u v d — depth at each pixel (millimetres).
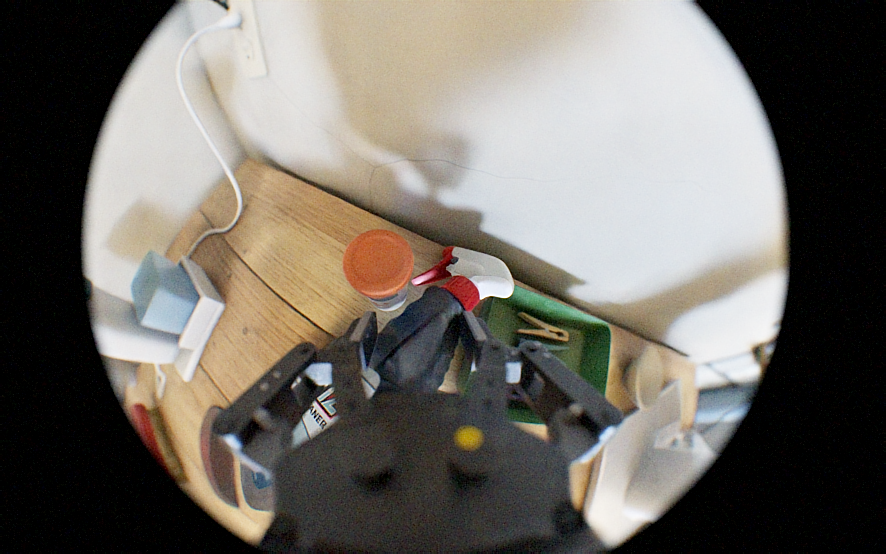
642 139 66
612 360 177
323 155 211
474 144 132
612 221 121
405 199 220
